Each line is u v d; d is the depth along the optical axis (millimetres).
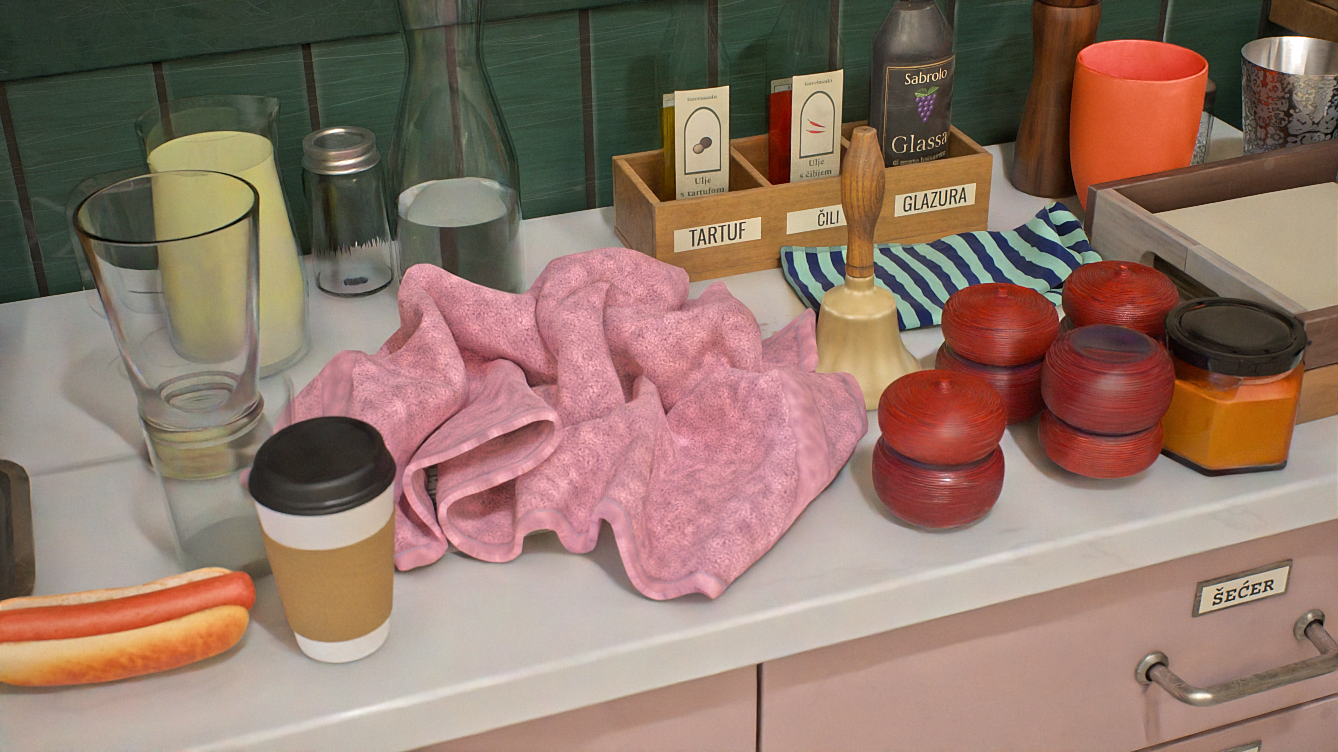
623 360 982
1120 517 903
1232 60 1421
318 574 768
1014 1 1322
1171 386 899
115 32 1091
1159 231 1052
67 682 786
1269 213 1117
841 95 1155
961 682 935
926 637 910
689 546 865
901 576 860
